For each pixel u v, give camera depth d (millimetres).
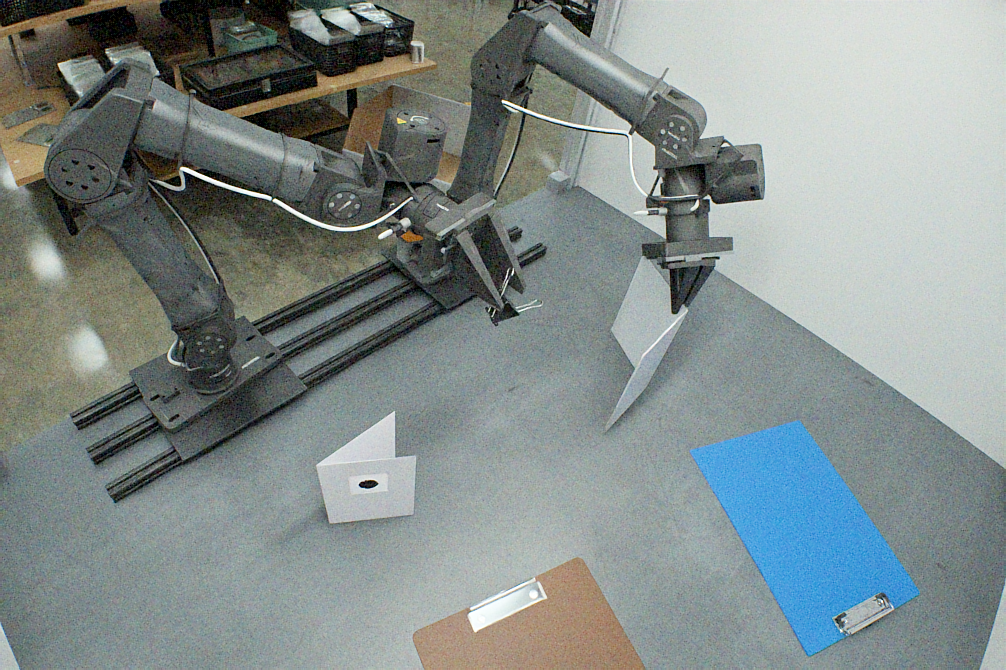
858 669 617
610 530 716
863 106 809
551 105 3620
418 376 849
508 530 698
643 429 836
